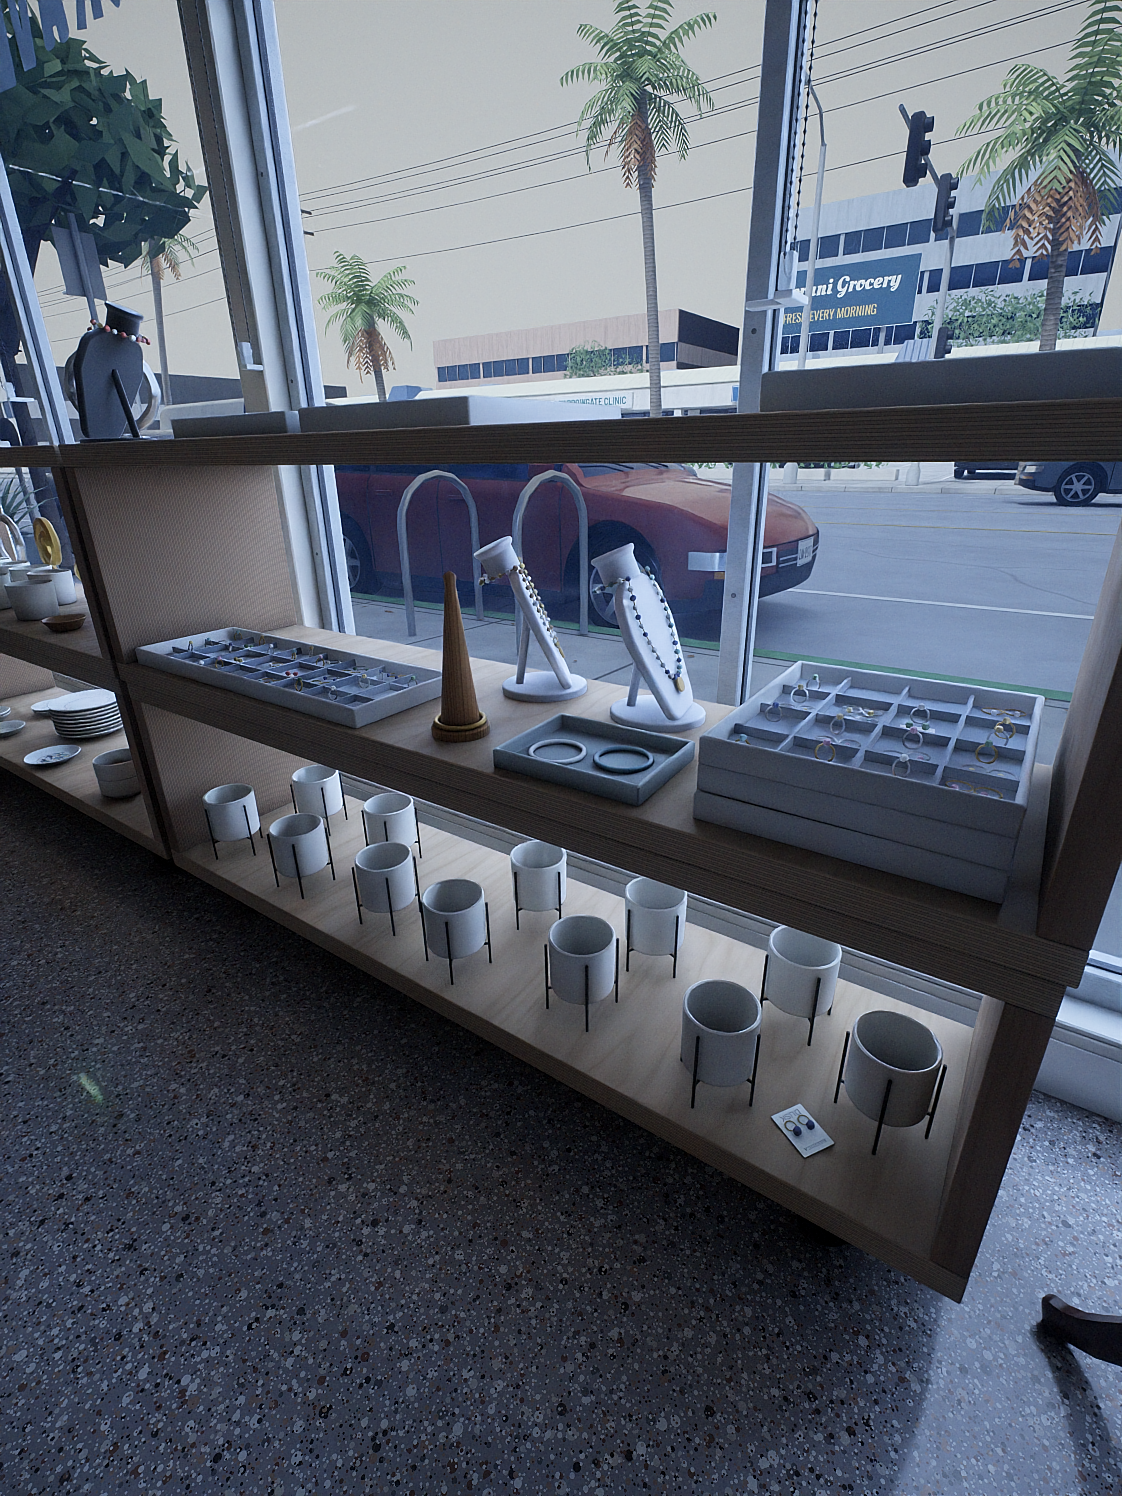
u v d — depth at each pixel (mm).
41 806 1981
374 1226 888
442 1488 661
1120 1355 694
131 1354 764
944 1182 777
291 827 1349
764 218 957
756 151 937
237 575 1451
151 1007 1249
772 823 678
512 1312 797
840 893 627
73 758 1940
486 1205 911
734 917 1278
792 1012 961
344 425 831
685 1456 679
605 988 993
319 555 1724
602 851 782
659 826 718
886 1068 776
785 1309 795
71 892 1585
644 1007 1040
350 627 1833
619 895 1418
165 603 1344
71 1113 1048
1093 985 1036
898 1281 819
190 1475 672
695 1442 689
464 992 1075
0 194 2071
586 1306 801
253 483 1439
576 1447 687
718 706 1042
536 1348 764
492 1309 800
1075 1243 854
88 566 1273
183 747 1426
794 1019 1013
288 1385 737
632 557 937
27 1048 1166
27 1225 895
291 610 1572
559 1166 959
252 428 925
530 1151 981
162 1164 970
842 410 503
